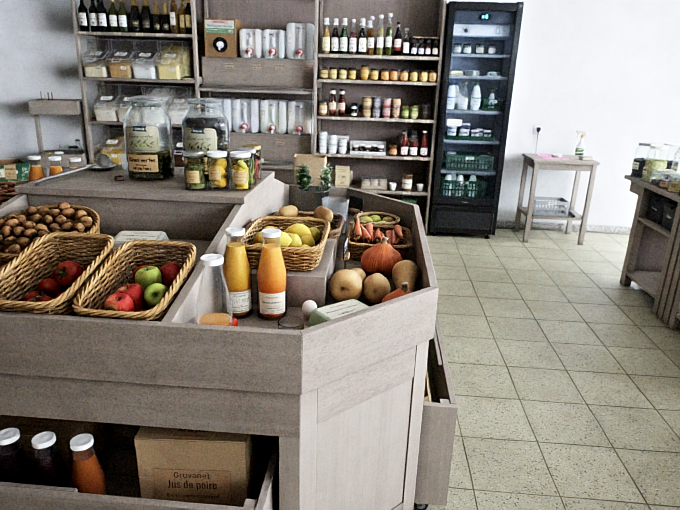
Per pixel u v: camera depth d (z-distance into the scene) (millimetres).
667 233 3324
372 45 4483
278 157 4950
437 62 4615
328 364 1241
